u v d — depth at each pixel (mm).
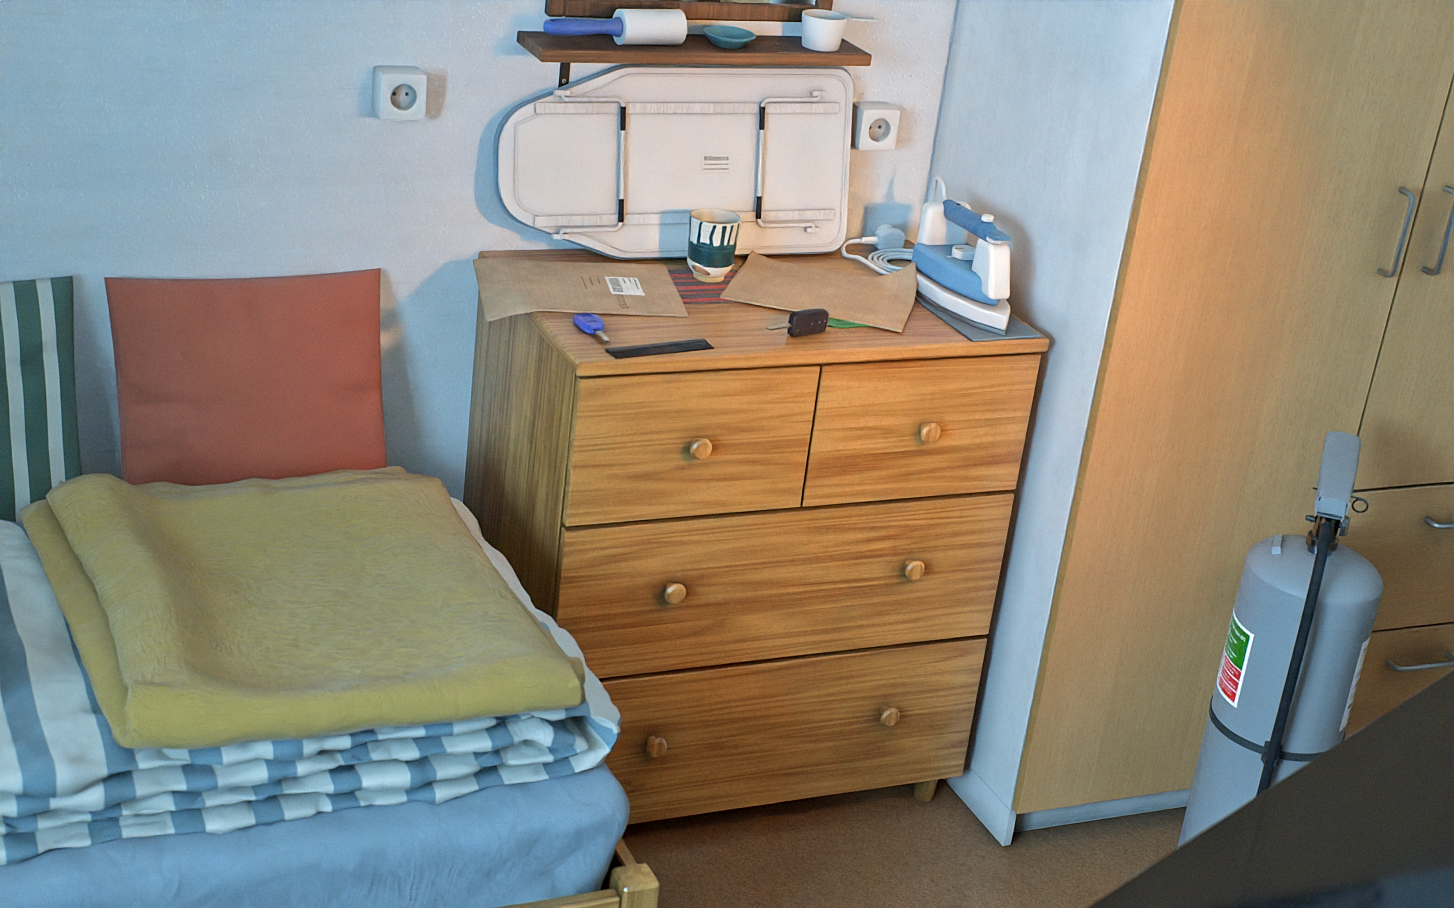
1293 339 3235
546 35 3155
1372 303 3268
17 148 2952
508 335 3183
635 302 3127
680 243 3331
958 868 3398
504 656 2573
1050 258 3231
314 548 2826
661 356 2957
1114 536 3258
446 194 3227
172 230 3084
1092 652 3342
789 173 3381
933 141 3533
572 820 2607
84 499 2768
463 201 3243
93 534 2712
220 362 3072
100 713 2468
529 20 3166
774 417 3071
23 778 2341
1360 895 1842
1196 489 3285
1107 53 3065
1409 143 3164
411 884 2557
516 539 3208
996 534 3330
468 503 3421
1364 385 3333
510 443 3206
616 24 3133
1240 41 2966
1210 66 2964
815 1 3327
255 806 2504
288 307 3119
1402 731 2113
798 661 3278
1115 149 3060
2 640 2569
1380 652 3604
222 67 3016
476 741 2571
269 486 2947
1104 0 3065
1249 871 1854
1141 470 3224
